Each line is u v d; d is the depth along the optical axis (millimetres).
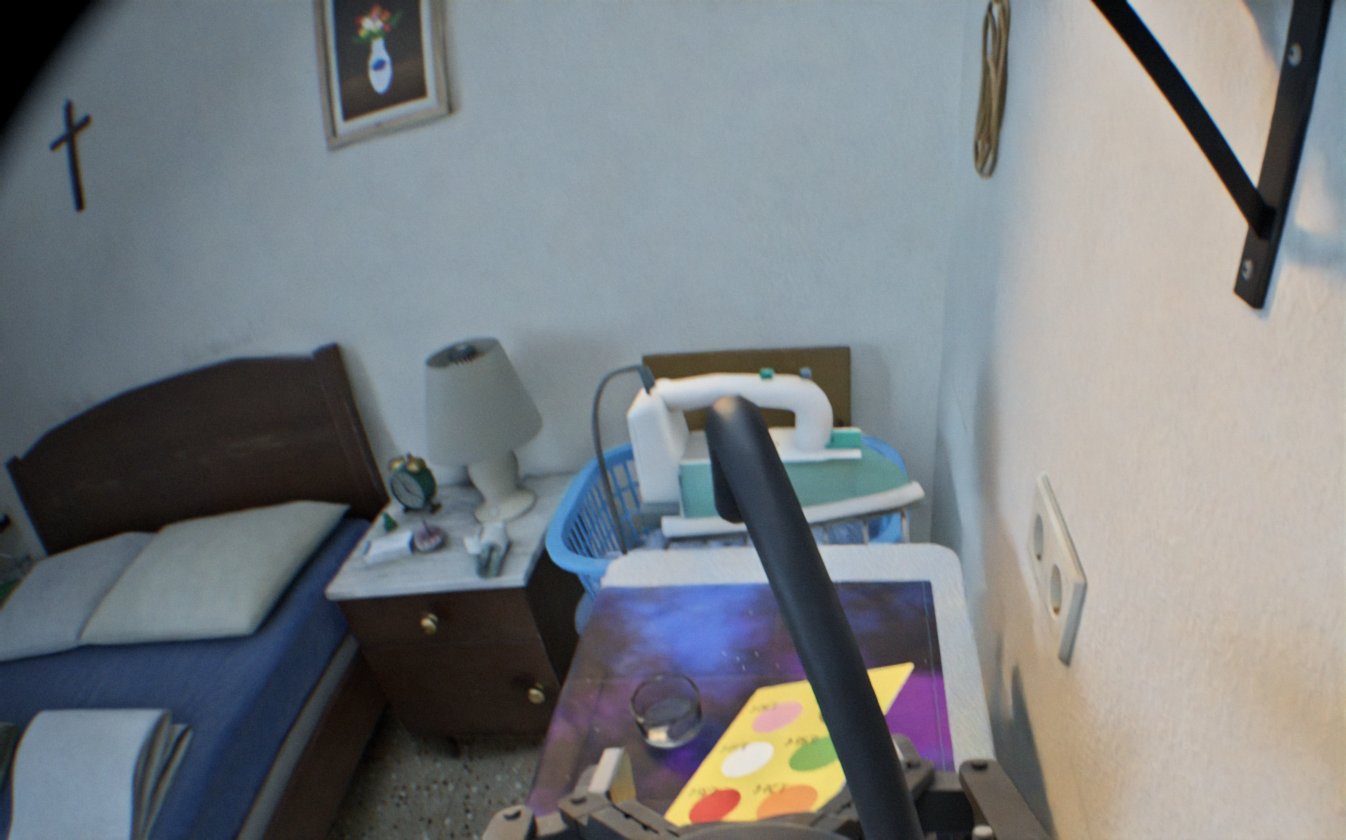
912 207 1154
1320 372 232
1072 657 564
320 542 1206
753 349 1243
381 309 1094
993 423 853
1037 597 670
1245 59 238
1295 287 239
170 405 1030
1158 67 202
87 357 888
